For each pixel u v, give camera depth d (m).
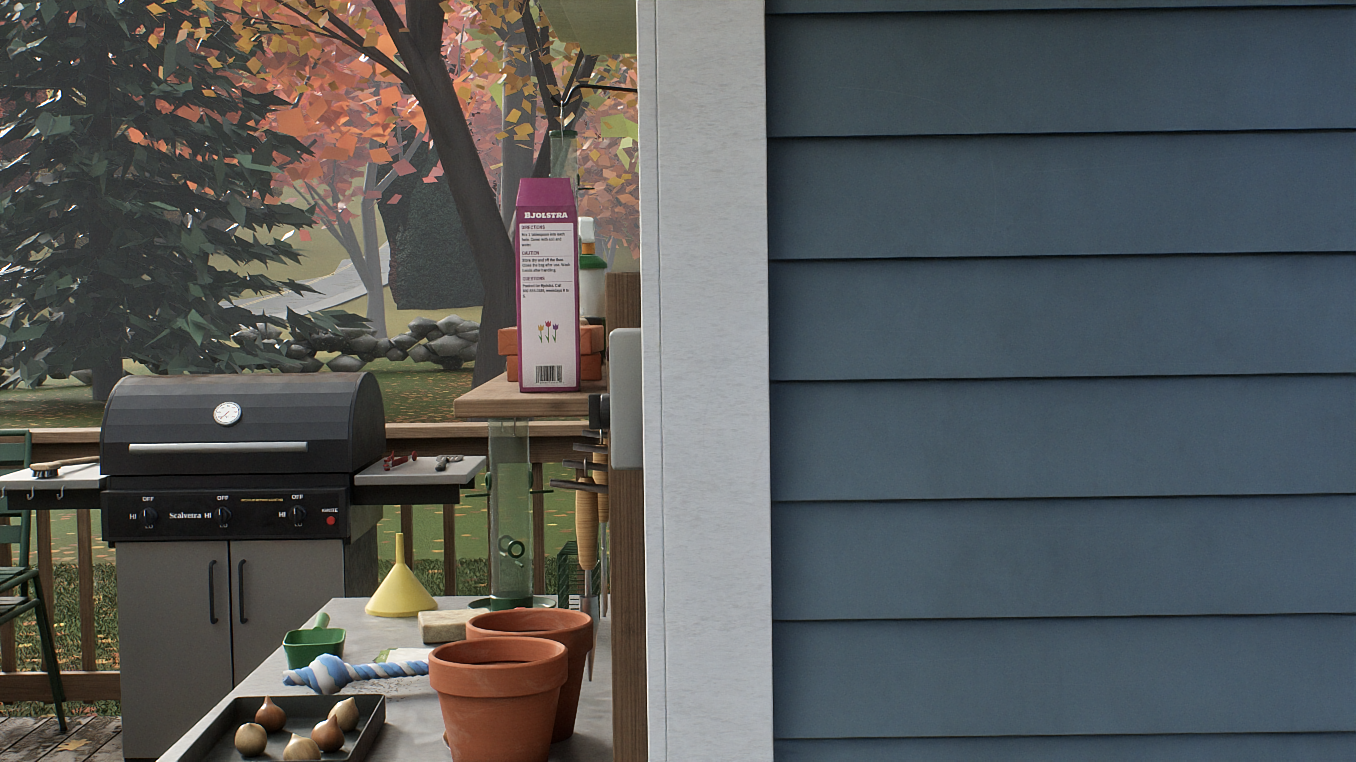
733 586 1.449
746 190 1.428
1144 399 1.460
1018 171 1.448
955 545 1.467
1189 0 1.432
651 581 1.449
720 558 1.447
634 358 1.598
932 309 1.454
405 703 2.265
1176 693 1.471
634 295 1.794
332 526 4.621
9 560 5.607
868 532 1.468
